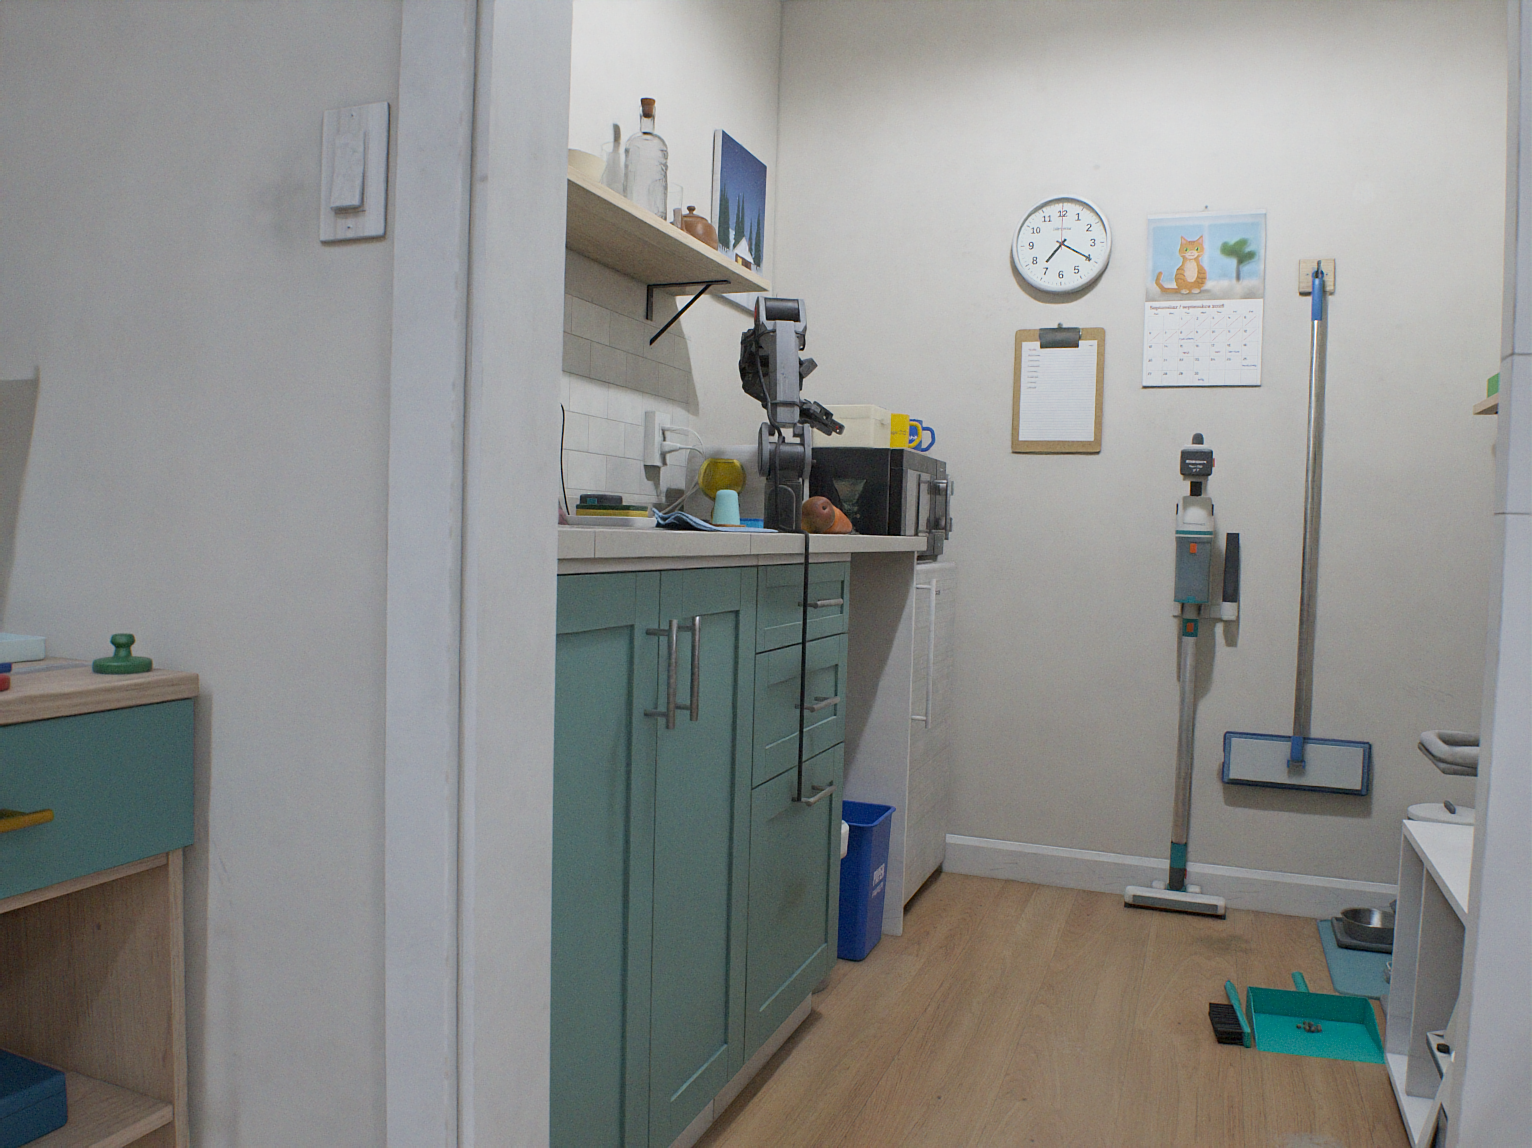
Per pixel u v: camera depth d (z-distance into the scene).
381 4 0.942
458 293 0.906
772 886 1.782
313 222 0.975
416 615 0.927
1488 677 0.722
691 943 1.504
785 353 1.924
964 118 2.978
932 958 2.415
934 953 2.445
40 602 1.117
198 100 1.020
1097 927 2.632
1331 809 2.713
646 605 1.331
